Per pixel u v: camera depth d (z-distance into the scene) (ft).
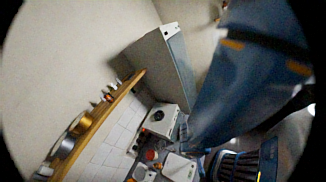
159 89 2.295
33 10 0.420
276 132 0.439
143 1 2.343
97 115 1.017
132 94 2.072
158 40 1.247
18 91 0.450
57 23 0.749
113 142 1.560
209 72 0.251
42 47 0.655
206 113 0.248
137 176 1.495
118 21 1.664
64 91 0.951
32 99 0.593
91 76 1.298
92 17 1.183
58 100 0.877
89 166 1.083
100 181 1.163
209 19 2.466
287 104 2.098
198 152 0.417
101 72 1.447
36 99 0.636
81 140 0.734
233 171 1.213
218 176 1.833
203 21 2.624
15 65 0.402
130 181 1.481
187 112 2.556
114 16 1.562
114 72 1.675
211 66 0.237
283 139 0.322
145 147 2.195
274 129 0.491
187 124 0.470
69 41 0.952
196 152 0.420
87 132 0.805
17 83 0.438
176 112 2.022
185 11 2.631
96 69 1.367
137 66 1.974
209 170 2.554
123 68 1.858
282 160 0.249
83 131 0.828
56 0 0.622
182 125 0.600
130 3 1.895
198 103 0.334
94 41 1.292
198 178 1.148
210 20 2.475
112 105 1.034
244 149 2.379
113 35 1.603
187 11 2.600
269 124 2.294
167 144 2.002
